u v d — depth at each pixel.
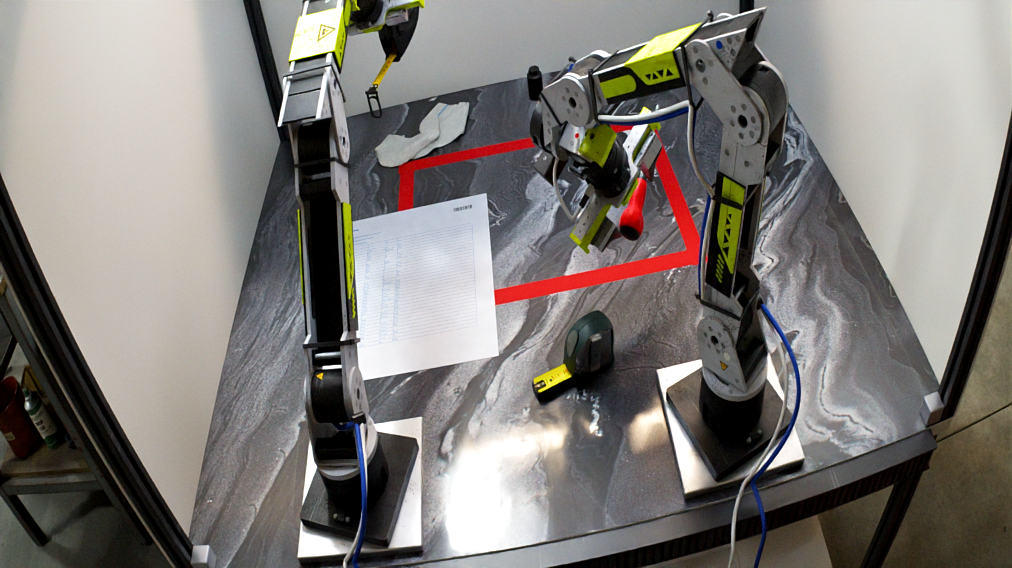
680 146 1.367
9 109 0.623
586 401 1.008
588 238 0.986
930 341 0.904
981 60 0.681
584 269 1.186
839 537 1.598
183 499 0.953
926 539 1.507
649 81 0.739
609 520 0.875
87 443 1.692
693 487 0.866
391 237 1.329
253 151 1.454
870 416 0.881
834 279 1.064
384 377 1.103
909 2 0.842
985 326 0.741
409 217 1.359
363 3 1.063
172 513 0.863
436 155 1.484
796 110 1.373
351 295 0.894
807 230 1.150
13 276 0.604
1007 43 0.615
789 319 1.031
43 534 1.971
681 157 1.343
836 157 1.203
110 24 0.870
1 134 0.606
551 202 1.317
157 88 1.019
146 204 0.957
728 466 0.858
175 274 1.034
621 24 1.577
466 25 1.561
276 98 1.586
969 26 0.695
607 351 1.024
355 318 0.904
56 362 0.671
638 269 1.163
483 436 0.999
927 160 0.864
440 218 1.341
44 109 0.697
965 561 1.421
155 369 0.930
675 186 1.288
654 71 0.726
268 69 1.546
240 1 1.435
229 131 1.325
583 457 0.946
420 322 1.169
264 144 1.530
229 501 0.984
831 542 1.596
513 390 1.045
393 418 1.046
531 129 0.943
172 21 1.086
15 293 0.617
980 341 0.756
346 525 0.900
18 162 0.639
